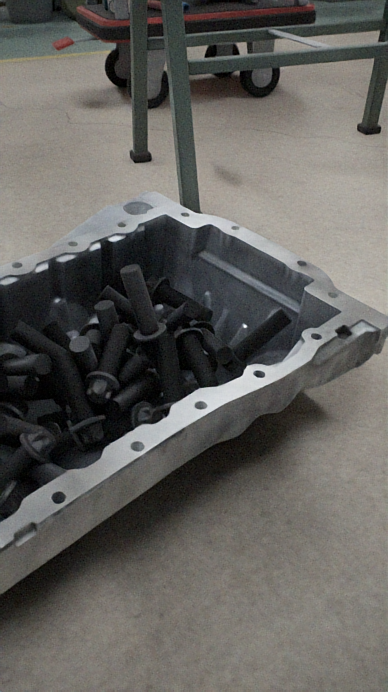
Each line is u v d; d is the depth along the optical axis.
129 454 0.411
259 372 0.485
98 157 1.284
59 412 0.558
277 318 0.576
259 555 0.457
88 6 1.744
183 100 0.914
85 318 0.629
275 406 0.500
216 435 0.469
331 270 0.826
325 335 0.523
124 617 0.420
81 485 0.390
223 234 0.637
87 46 2.550
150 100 1.601
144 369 0.534
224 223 0.649
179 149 0.931
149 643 0.404
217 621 0.415
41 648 0.404
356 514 0.485
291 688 0.377
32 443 0.470
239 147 1.303
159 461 0.432
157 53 1.548
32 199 1.095
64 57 2.347
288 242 0.904
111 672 0.389
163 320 0.587
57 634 0.412
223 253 0.647
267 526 0.479
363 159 1.205
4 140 1.420
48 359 0.514
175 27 0.887
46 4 3.270
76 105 1.682
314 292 0.568
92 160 1.269
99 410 0.564
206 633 0.408
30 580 0.447
